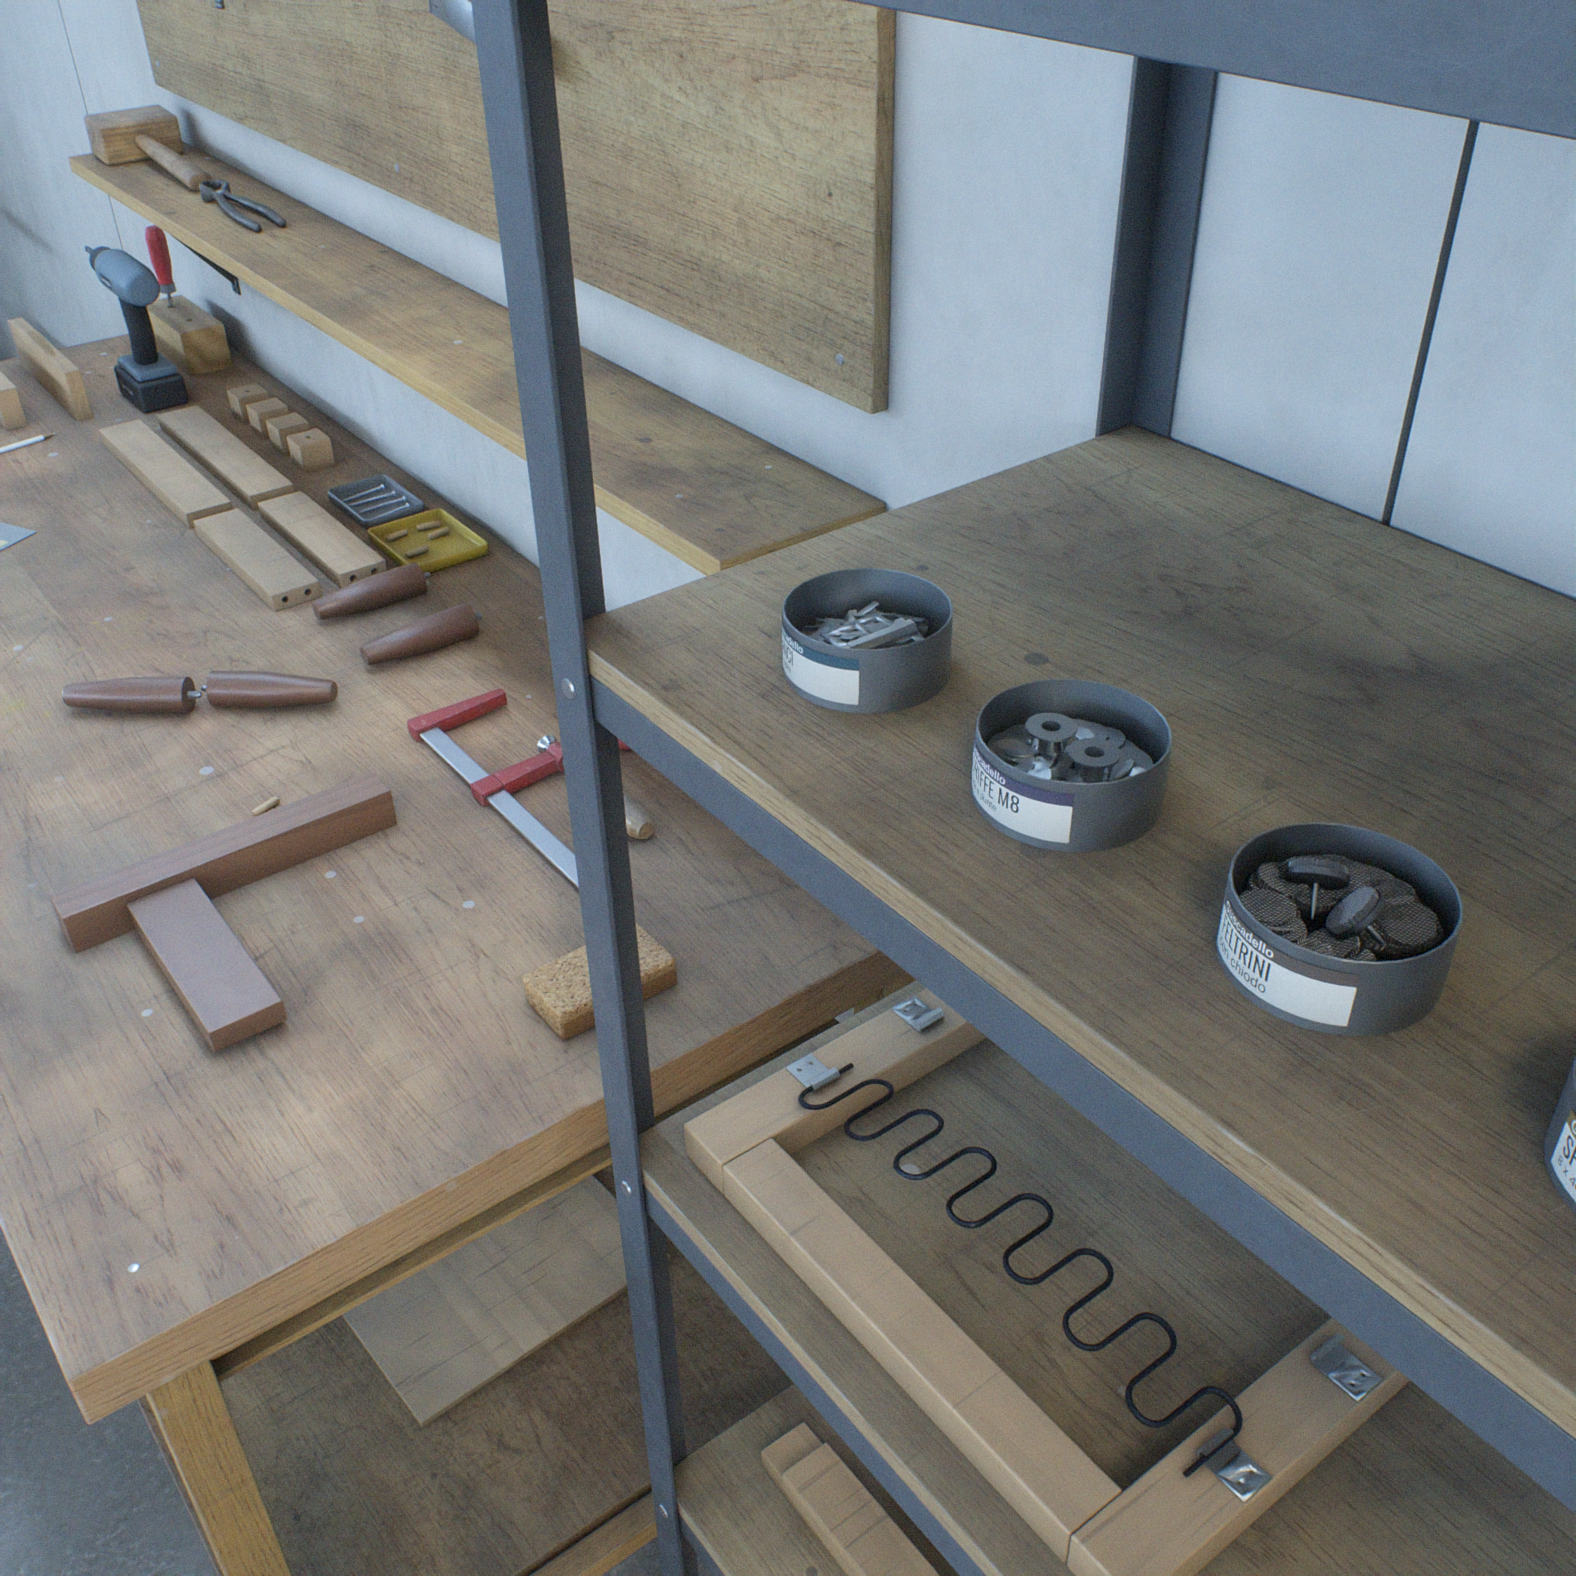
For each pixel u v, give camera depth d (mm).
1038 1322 937
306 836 1422
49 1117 1180
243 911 1377
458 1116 1174
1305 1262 523
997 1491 850
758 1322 966
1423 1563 813
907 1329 899
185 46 2194
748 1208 992
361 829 1456
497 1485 1655
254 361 2515
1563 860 651
